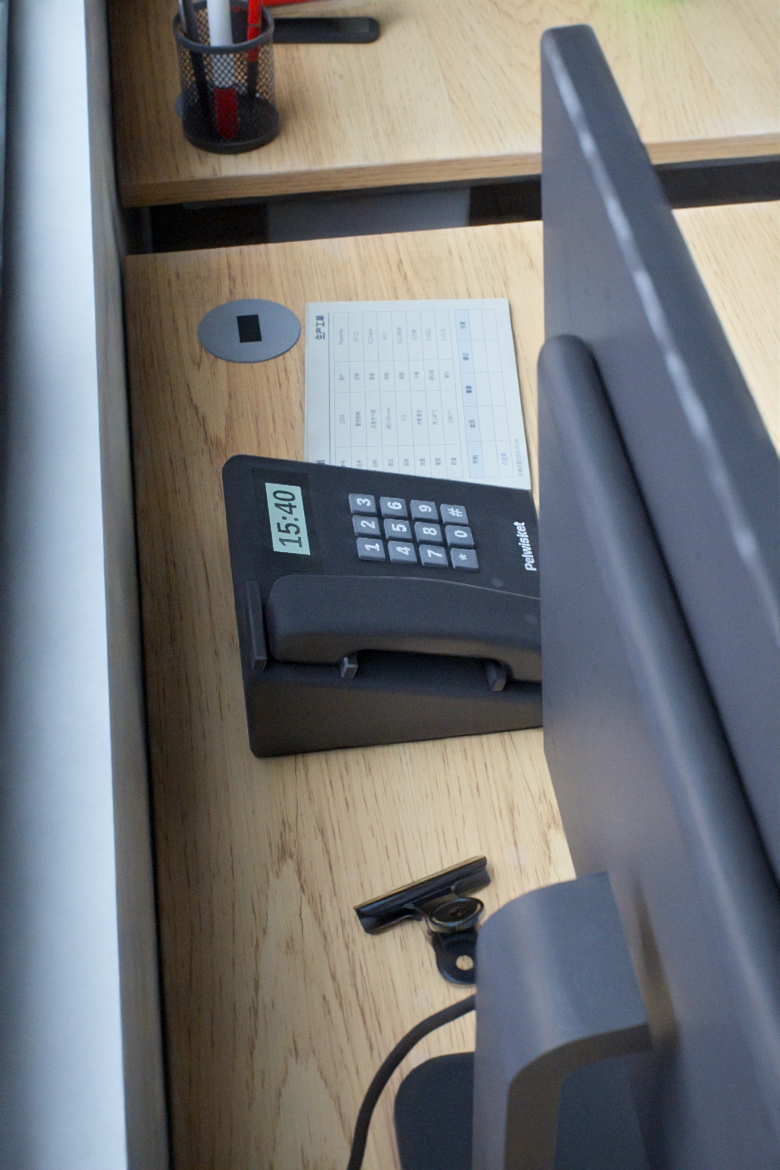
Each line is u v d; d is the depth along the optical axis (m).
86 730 0.765
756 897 0.500
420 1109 0.867
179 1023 0.914
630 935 0.661
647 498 0.617
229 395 1.265
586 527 0.620
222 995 0.926
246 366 1.288
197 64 1.445
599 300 0.651
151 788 1.060
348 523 1.092
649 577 0.588
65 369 0.937
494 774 1.026
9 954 0.687
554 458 0.671
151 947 0.904
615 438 0.640
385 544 1.087
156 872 0.983
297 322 1.320
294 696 0.997
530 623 1.021
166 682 1.077
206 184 1.466
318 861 0.984
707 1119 0.557
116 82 1.565
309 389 1.261
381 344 1.296
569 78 0.667
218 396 1.264
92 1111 0.641
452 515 1.119
